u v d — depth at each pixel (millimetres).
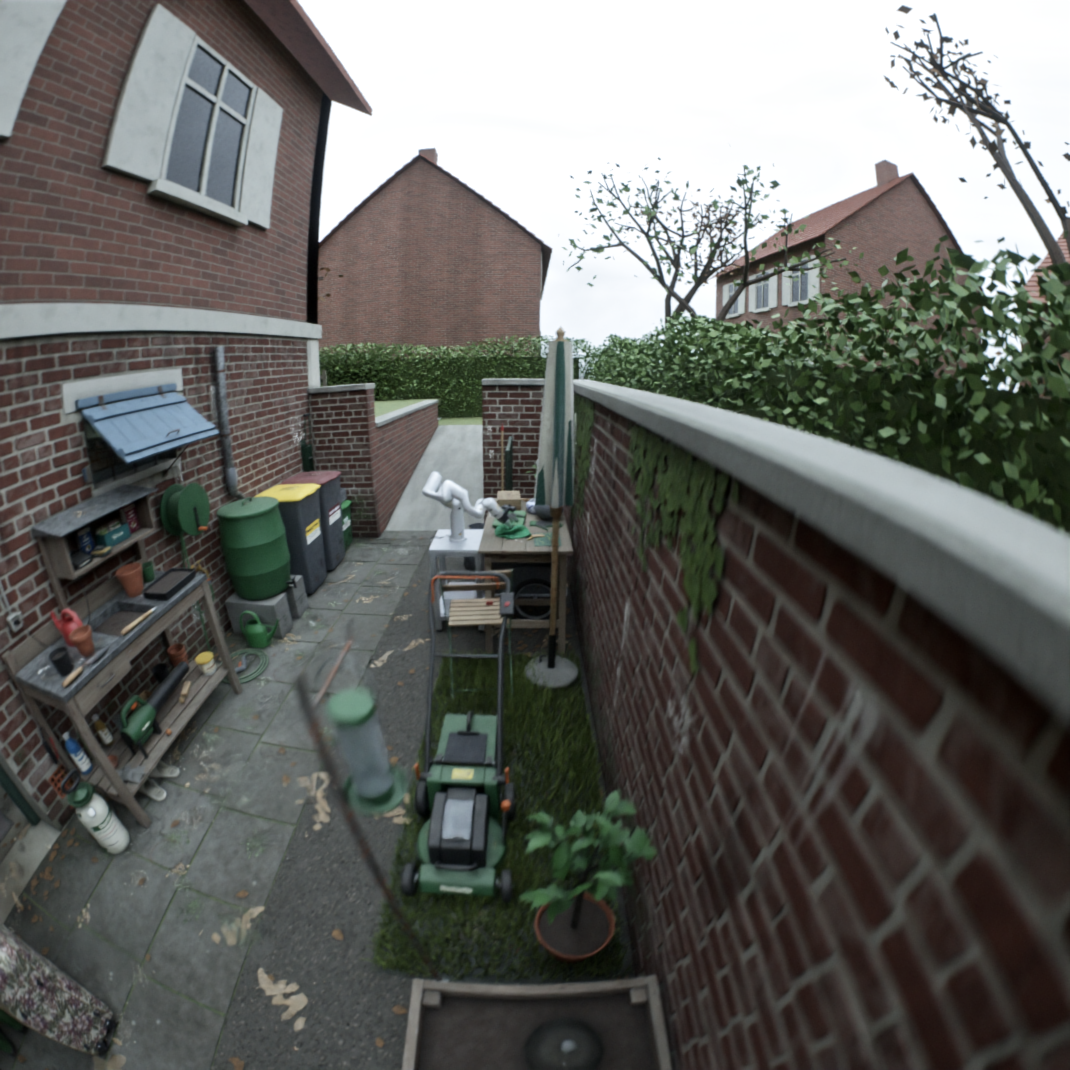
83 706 1167
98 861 1058
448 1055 637
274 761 1983
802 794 496
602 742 2127
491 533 3159
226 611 3092
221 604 3025
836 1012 257
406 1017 899
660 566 1282
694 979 669
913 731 325
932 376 1335
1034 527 322
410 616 3516
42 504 1346
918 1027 139
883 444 1449
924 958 192
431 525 5456
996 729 221
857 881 335
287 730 2217
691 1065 511
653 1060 613
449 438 7962
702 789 858
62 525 1369
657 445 1282
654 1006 747
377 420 5148
